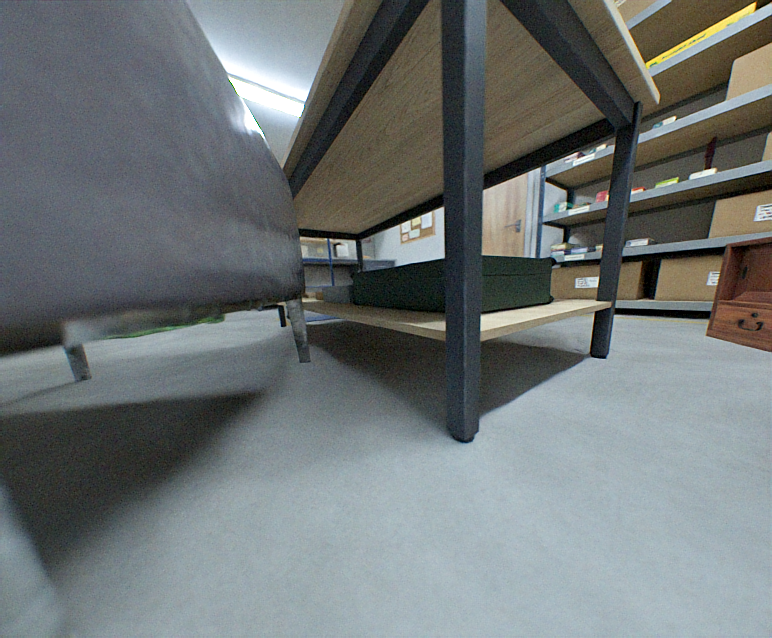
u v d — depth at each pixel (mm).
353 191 969
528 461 303
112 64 140
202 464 323
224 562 204
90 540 227
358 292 866
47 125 107
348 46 388
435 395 495
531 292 579
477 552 203
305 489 275
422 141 652
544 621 160
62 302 109
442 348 856
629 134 555
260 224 361
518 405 440
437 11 344
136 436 395
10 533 97
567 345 825
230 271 261
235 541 221
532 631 156
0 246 90
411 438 359
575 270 1588
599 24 371
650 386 493
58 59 113
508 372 603
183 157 195
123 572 200
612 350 747
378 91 480
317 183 882
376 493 265
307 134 602
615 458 302
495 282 498
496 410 427
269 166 449
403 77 450
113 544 223
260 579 191
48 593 106
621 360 654
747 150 1251
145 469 318
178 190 186
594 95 456
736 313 763
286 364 748
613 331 1008
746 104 1029
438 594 177
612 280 623
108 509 260
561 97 516
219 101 271
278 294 442
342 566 197
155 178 164
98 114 129
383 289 711
